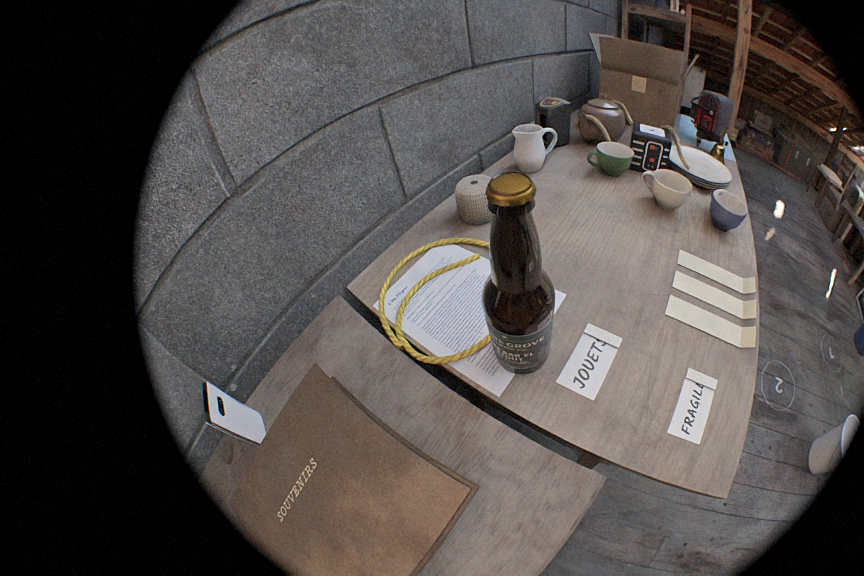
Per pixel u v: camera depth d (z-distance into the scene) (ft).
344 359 1.015
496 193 0.515
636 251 1.425
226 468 0.513
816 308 3.385
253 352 0.955
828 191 4.937
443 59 1.352
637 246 1.449
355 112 1.090
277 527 0.358
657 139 1.730
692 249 1.412
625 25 3.298
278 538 0.323
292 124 0.821
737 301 1.132
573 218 1.632
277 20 0.468
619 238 1.498
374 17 0.843
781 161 7.902
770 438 2.177
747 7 1.651
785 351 3.026
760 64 6.980
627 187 1.852
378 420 0.834
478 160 2.116
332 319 1.157
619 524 2.016
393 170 1.472
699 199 1.753
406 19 0.990
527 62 2.025
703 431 0.763
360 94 1.048
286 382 0.914
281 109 0.738
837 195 4.804
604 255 1.418
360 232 1.420
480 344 1.092
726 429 0.742
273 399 0.845
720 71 10.708
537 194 1.820
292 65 0.667
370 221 1.456
